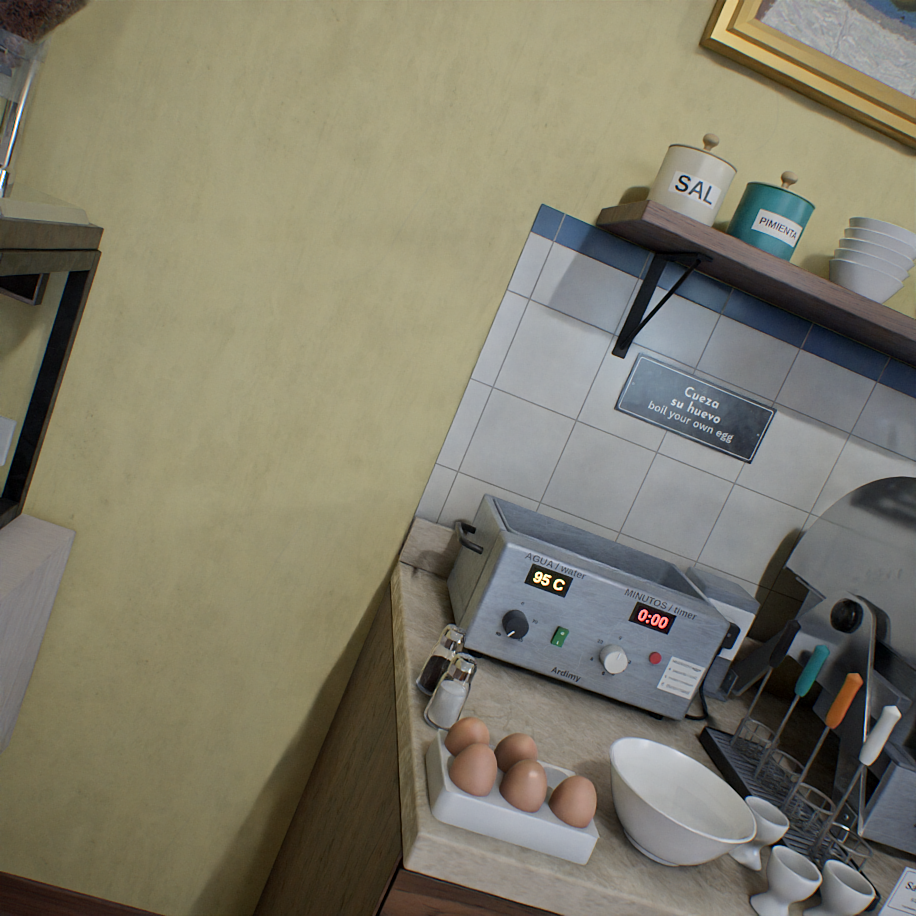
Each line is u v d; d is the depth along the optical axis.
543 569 1.115
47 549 1.250
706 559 1.475
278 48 1.234
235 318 1.321
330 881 1.021
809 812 1.058
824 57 1.273
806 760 1.277
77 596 1.408
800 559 1.378
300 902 1.155
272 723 1.491
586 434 1.404
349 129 1.268
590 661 1.154
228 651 1.452
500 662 1.172
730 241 1.113
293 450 1.378
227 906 1.573
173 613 1.428
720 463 1.435
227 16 1.219
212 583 1.421
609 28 1.262
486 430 1.389
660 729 1.171
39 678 1.438
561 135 1.293
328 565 1.429
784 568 1.411
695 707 1.304
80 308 1.235
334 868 1.025
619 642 1.151
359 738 1.171
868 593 1.199
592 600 1.133
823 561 1.320
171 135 1.251
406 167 1.287
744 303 1.371
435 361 1.361
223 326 1.322
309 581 1.434
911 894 0.861
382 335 1.345
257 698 1.478
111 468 1.362
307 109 1.257
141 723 1.472
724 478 1.442
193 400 1.346
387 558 1.434
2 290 1.255
